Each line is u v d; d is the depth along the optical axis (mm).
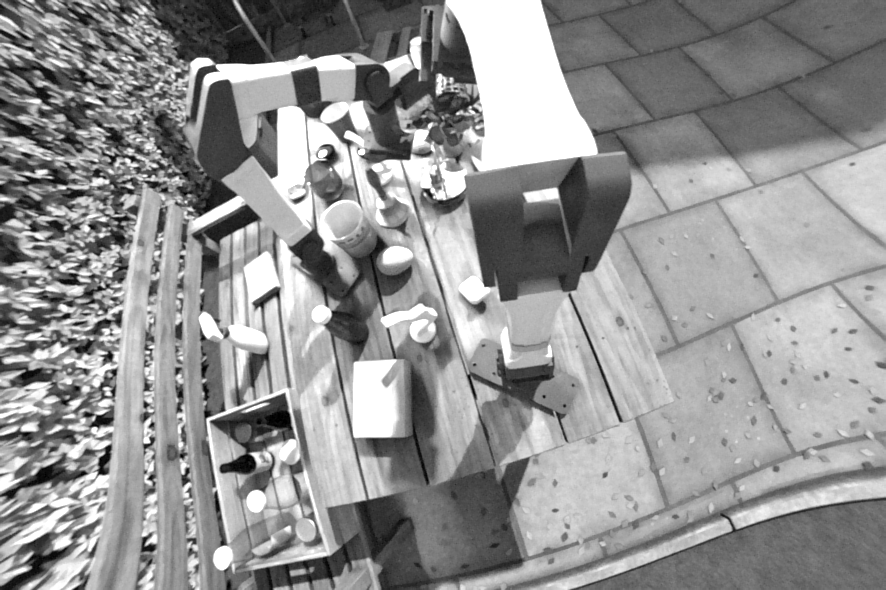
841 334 1080
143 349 719
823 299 1131
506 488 1164
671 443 1099
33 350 882
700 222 1335
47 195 1026
